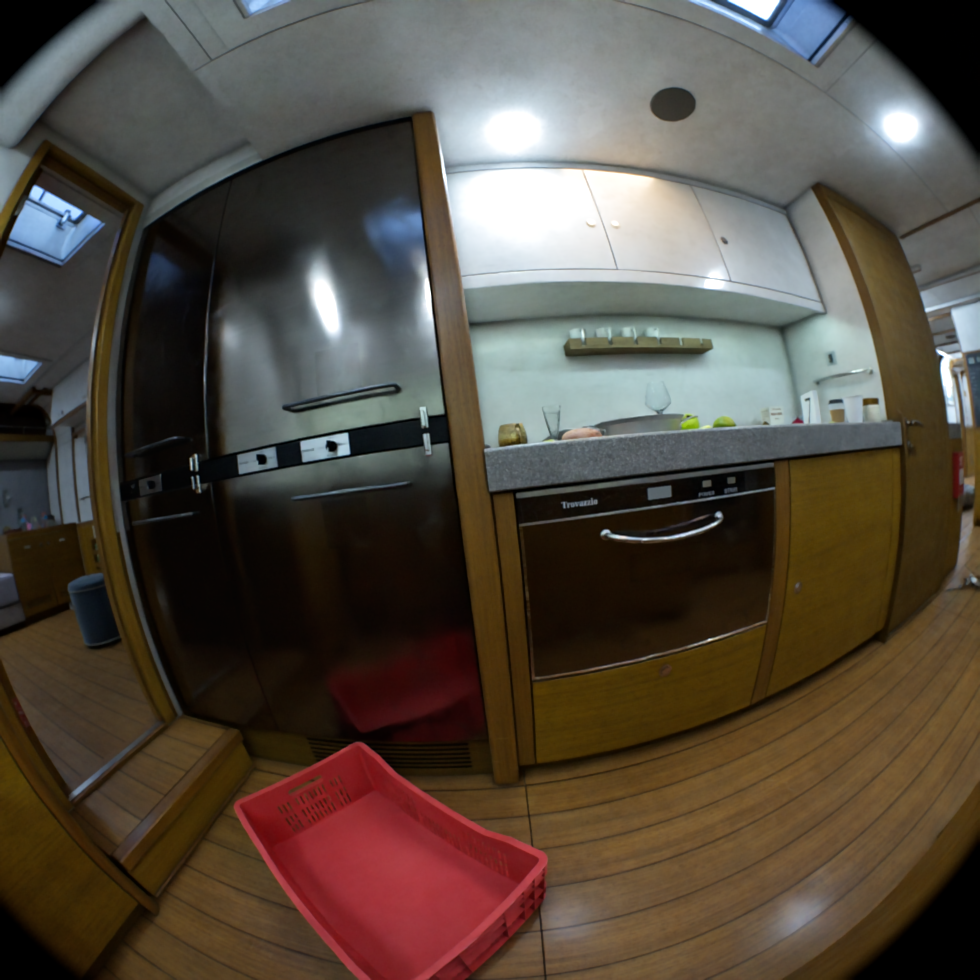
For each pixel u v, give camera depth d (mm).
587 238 937
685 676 757
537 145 820
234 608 797
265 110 480
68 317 1038
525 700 779
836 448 665
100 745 542
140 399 764
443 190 669
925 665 424
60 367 1432
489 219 947
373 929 330
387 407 735
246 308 728
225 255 716
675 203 895
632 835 528
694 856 398
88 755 473
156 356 750
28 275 543
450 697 787
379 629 779
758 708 792
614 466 708
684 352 1249
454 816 553
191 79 282
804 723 621
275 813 565
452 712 791
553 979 192
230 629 805
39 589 1462
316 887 425
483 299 1094
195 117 444
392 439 742
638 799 638
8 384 1102
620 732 779
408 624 774
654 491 720
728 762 639
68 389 1602
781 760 545
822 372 1022
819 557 709
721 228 891
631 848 489
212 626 808
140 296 736
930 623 558
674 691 762
